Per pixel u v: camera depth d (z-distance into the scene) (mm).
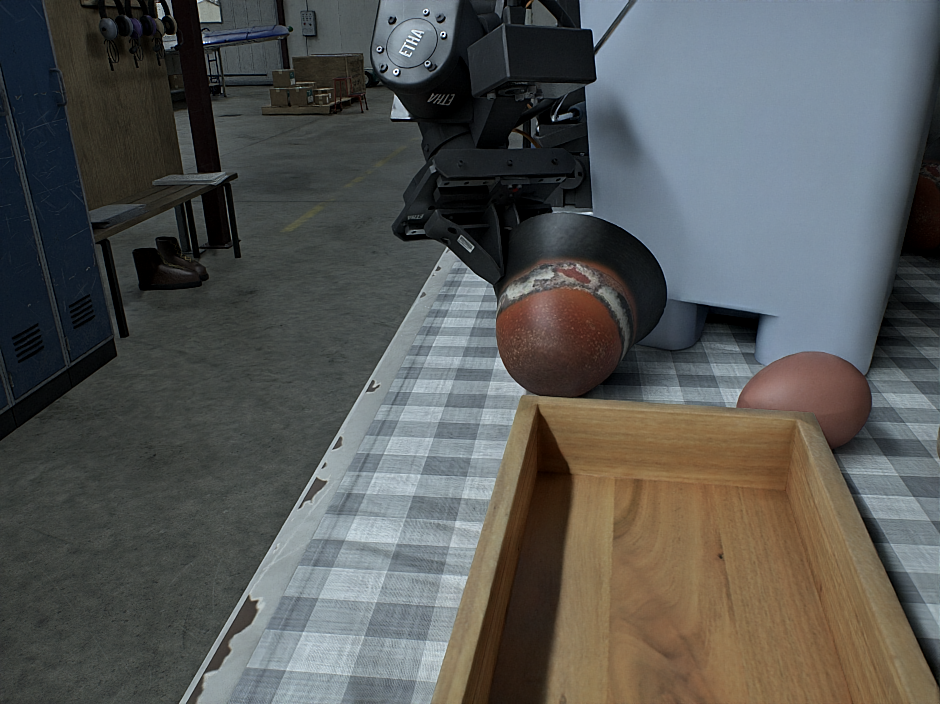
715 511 399
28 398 2596
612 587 347
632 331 531
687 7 515
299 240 4716
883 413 515
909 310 692
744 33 504
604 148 582
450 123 560
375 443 495
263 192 6133
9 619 1714
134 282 4008
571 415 422
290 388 2780
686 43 524
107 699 1501
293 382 2826
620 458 426
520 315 510
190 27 4163
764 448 409
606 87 563
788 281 552
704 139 543
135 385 2837
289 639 338
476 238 567
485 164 531
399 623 346
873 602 274
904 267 809
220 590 1786
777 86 507
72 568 1873
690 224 571
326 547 397
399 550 394
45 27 2619
